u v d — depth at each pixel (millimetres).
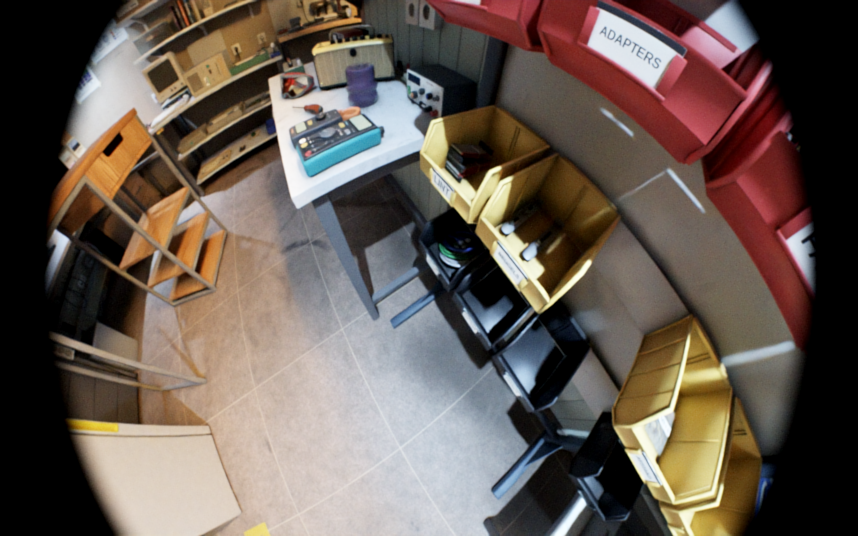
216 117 1213
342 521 635
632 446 174
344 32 657
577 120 262
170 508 284
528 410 410
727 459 94
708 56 75
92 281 651
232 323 964
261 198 1405
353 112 460
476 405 907
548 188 354
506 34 153
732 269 128
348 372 935
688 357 199
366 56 514
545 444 762
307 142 352
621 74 84
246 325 971
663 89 65
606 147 242
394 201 1430
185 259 841
